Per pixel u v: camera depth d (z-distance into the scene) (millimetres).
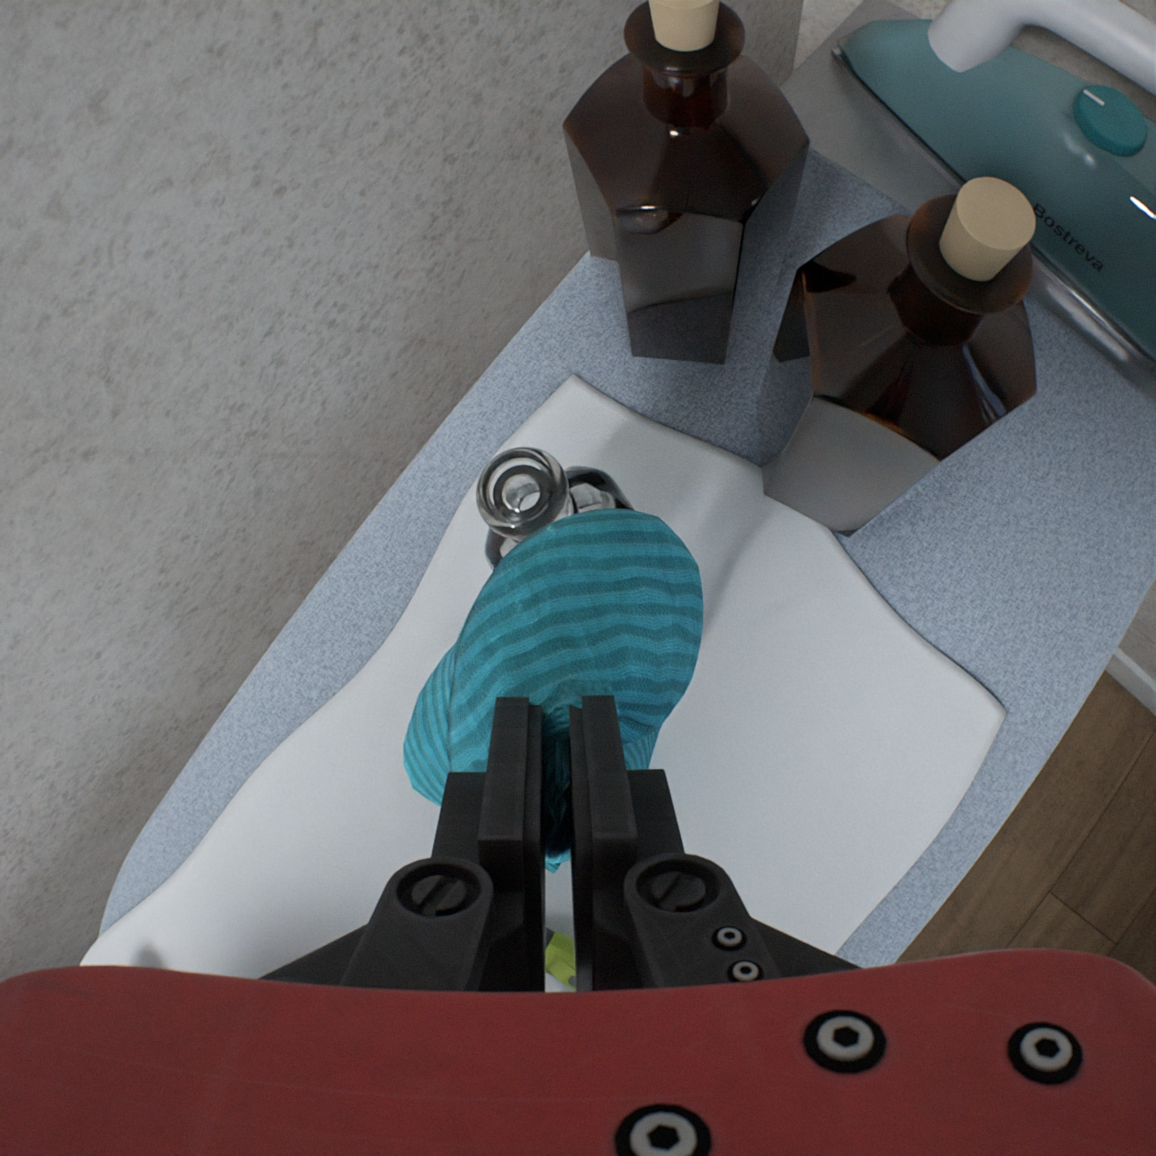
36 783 339
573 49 331
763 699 341
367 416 413
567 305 380
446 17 254
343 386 375
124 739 395
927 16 425
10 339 195
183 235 230
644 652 135
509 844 88
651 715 139
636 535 148
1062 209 327
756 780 335
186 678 419
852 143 391
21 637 275
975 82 324
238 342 289
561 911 337
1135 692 1092
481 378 382
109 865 467
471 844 99
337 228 293
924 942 1096
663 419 366
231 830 360
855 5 459
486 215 377
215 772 367
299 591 477
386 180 297
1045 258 362
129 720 389
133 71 171
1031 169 328
